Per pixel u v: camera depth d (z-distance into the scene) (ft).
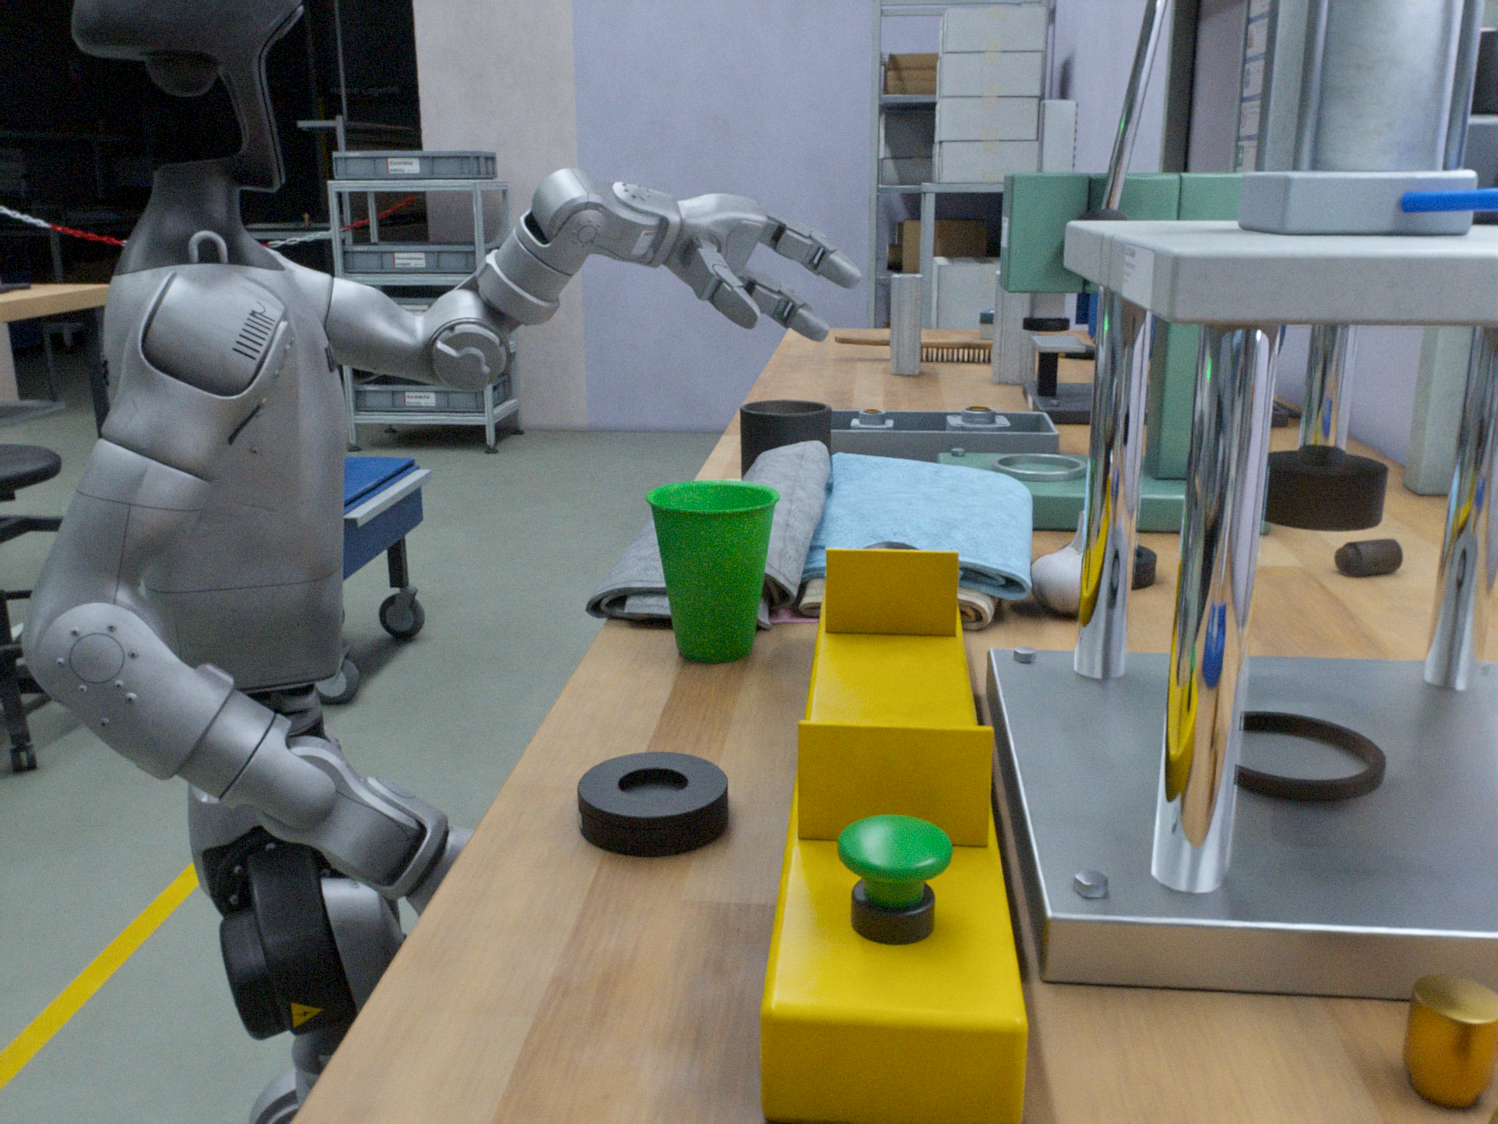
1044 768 2.061
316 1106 1.464
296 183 40.878
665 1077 1.510
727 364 20.548
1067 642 2.906
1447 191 1.684
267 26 2.711
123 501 2.411
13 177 32.345
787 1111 1.420
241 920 2.941
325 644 3.014
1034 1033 1.583
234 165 2.819
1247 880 1.730
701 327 20.433
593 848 2.026
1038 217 3.716
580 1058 1.543
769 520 2.736
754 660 2.808
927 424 4.993
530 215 3.502
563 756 2.348
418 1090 1.490
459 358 3.490
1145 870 1.757
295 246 41.414
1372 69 1.702
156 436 2.419
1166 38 8.869
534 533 15.035
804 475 3.335
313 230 25.929
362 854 2.585
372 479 10.550
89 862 7.841
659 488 2.835
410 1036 1.584
